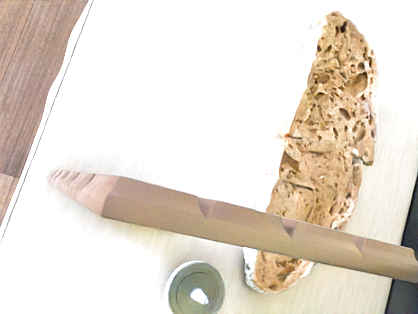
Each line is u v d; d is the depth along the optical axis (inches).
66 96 8.43
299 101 9.95
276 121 10.36
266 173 10.23
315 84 10.15
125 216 2.52
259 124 10.17
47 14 36.17
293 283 9.76
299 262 10.02
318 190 10.21
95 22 8.67
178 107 9.36
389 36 11.86
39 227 8.21
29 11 35.60
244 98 10.02
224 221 2.78
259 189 10.15
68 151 8.43
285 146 9.86
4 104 34.78
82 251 8.52
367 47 10.63
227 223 2.79
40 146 8.30
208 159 9.63
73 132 8.48
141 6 9.05
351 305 11.22
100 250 8.66
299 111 9.97
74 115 8.49
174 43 9.34
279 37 10.42
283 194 9.81
